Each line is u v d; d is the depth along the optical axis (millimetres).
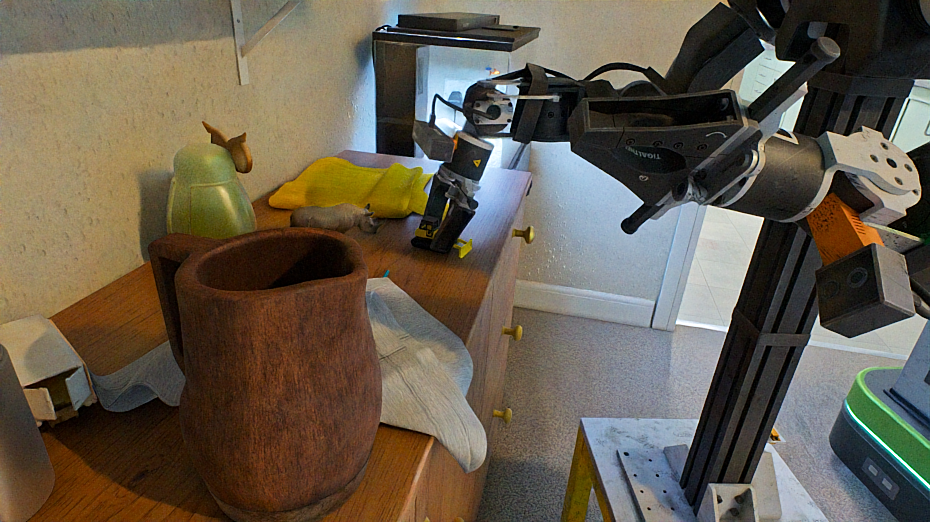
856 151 331
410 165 1138
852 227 331
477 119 690
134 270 659
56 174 565
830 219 344
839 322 322
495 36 1113
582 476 972
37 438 357
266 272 380
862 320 315
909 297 304
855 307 312
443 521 638
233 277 365
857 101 530
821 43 261
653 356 1963
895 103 525
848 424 1485
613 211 1984
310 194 893
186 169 613
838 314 321
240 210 641
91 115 595
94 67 591
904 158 343
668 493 805
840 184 339
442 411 454
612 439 912
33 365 411
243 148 634
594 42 1765
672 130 300
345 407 331
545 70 745
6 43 500
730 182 321
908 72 474
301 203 859
